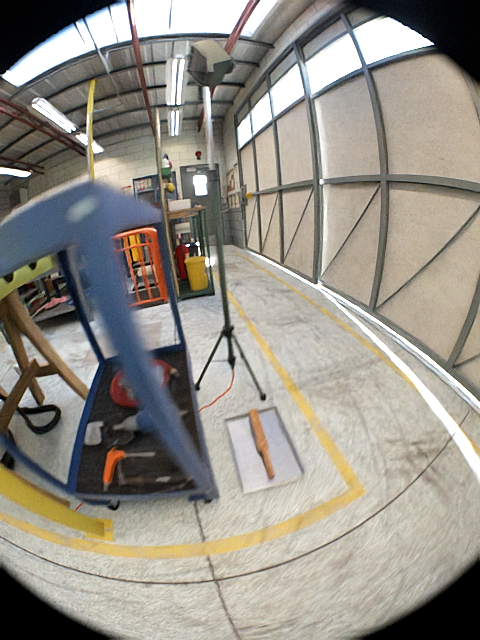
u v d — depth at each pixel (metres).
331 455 0.619
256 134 2.152
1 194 1.917
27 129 0.976
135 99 1.711
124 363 0.176
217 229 0.667
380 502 0.399
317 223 1.693
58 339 1.514
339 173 1.298
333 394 0.880
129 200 0.207
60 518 0.224
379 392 0.831
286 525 0.419
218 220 0.653
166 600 0.168
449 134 0.323
